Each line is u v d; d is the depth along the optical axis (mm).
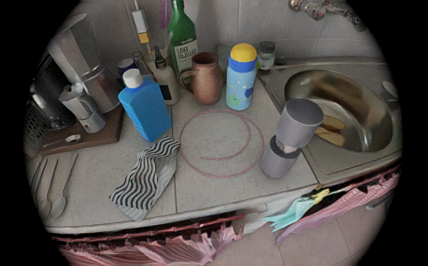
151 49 522
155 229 785
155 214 315
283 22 521
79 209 320
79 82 383
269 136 416
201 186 346
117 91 466
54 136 416
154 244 343
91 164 385
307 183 340
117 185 352
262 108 476
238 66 370
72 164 381
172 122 458
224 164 374
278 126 256
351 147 566
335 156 379
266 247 966
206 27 500
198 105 493
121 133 440
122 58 523
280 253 940
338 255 894
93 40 359
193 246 645
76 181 358
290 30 547
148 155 369
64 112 401
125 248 331
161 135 430
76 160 393
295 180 345
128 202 318
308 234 991
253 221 594
